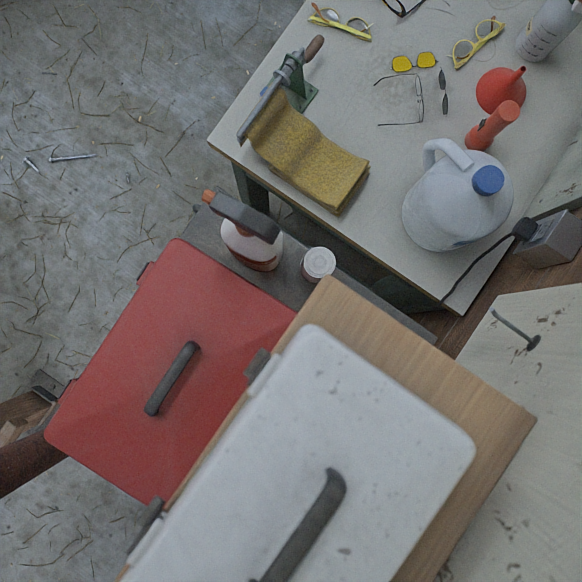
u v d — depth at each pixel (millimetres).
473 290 1112
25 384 1971
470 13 1146
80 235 2005
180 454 826
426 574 570
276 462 475
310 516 435
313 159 1090
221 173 2028
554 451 523
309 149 1084
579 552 415
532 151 1132
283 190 1117
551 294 751
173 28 2057
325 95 1130
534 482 521
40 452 1033
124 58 2047
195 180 2025
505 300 900
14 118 2026
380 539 473
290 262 1002
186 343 806
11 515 1943
